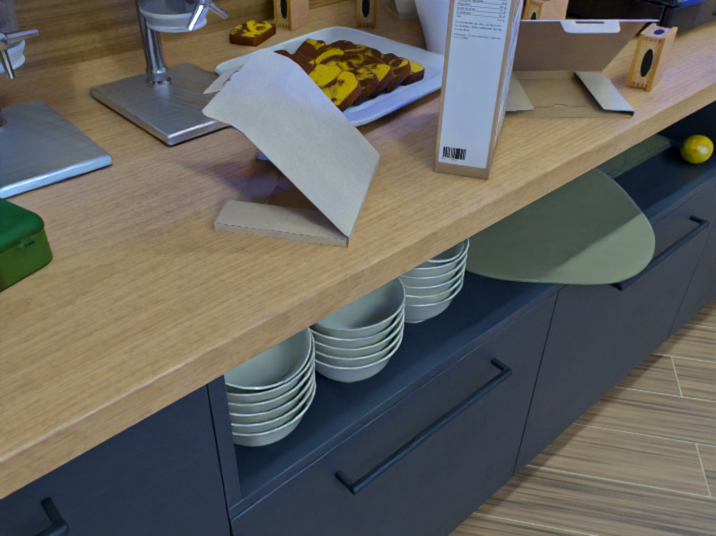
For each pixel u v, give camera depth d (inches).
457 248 38.02
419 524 47.18
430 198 31.88
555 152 35.82
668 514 59.64
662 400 70.18
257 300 25.68
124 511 25.67
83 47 44.56
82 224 29.64
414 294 37.49
